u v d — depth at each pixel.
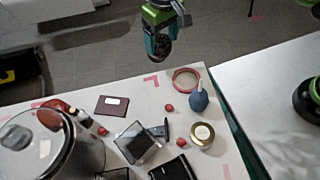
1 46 1.927
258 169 1.005
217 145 0.596
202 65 0.725
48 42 1.901
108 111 0.668
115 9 2.023
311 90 0.705
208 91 0.677
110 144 0.626
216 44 1.716
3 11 2.145
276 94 0.807
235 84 0.842
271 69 0.859
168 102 0.672
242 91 0.825
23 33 1.981
